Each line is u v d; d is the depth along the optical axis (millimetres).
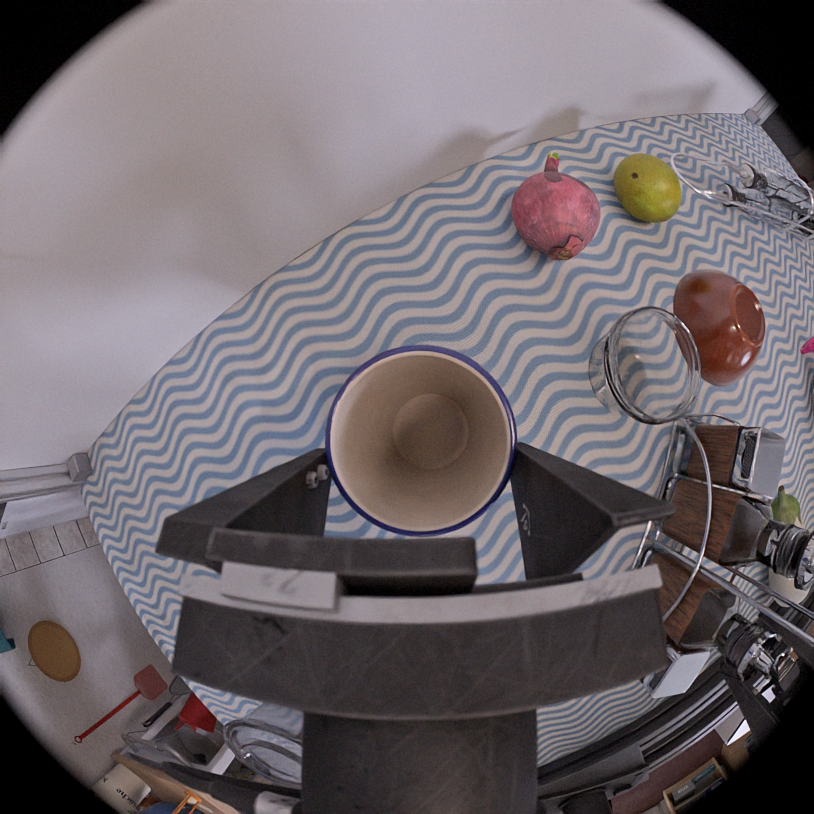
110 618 625
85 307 163
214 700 302
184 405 300
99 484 320
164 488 304
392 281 275
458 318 269
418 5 83
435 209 271
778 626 79
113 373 250
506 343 264
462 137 222
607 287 253
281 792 52
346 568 56
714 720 177
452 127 205
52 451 257
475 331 267
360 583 60
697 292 213
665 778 805
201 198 161
